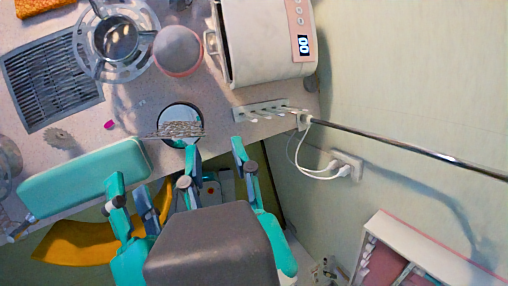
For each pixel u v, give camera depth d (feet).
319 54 1.322
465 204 0.673
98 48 0.418
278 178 3.781
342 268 2.525
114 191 0.371
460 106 0.593
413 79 0.764
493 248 0.524
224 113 1.090
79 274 1.615
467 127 0.591
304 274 3.495
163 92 0.804
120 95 0.644
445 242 0.821
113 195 0.360
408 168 0.985
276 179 3.969
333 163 1.498
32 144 0.322
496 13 0.303
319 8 1.087
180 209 2.521
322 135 1.738
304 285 3.218
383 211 1.275
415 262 0.798
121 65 0.505
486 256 0.560
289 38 0.885
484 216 0.575
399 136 0.978
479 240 0.604
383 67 0.895
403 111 0.894
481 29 0.382
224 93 1.046
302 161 2.372
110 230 0.801
